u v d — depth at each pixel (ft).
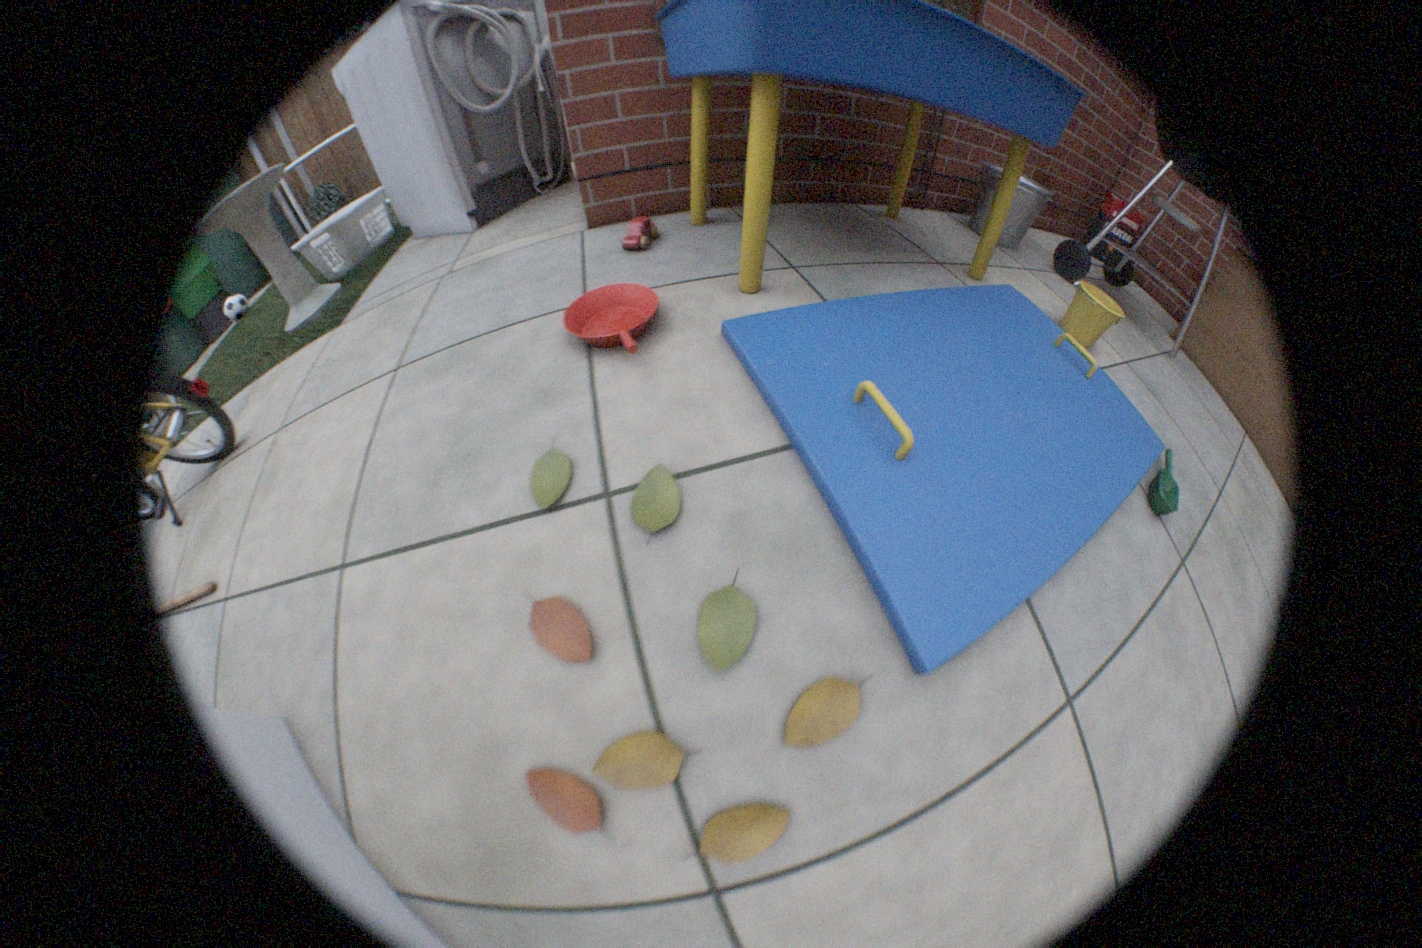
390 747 0.813
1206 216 1.665
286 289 2.212
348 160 5.670
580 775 0.861
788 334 1.751
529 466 1.461
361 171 6.244
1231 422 1.739
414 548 1.254
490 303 2.220
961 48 0.806
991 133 2.499
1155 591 1.029
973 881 0.579
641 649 1.092
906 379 1.592
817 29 0.794
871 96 2.197
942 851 0.670
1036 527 1.174
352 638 1.014
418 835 0.650
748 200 1.630
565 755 0.893
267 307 3.675
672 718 0.973
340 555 1.207
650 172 2.562
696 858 0.729
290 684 0.840
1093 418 1.503
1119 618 1.001
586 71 1.652
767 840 0.747
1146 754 0.648
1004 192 1.742
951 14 0.638
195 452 1.312
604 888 0.653
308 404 1.814
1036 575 1.070
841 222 2.882
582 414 1.606
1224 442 1.570
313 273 3.837
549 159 3.514
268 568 1.122
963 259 2.638
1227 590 0.916
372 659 0.983
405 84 1.592
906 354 1.692
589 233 2.785
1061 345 1.865
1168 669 0.817
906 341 1.751
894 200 2.885
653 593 1.187
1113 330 2.292
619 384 1.703
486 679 1.004
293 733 0.724
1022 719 0.874
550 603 1.138
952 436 1.414
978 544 1.152
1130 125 1.915
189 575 0.976
